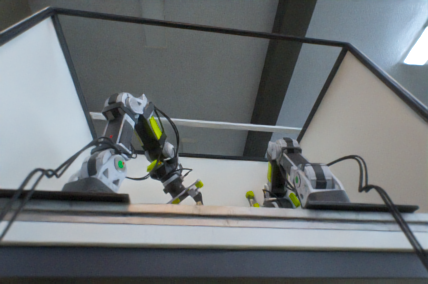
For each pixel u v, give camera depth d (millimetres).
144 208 353
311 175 527
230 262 310
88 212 344
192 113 2681
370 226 378
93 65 2239
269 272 306
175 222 343
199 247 317
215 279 298
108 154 492
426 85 2511
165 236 314
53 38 942
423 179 669
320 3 1922
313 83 2451
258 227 341
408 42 2174
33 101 850
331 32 2089
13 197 266
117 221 333
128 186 1304
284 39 1003
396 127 770
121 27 2006
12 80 747
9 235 292
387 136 803
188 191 751
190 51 2172
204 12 1943
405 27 2078
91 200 351
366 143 897
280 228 345
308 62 2284
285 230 342
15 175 787
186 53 2184
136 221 337
